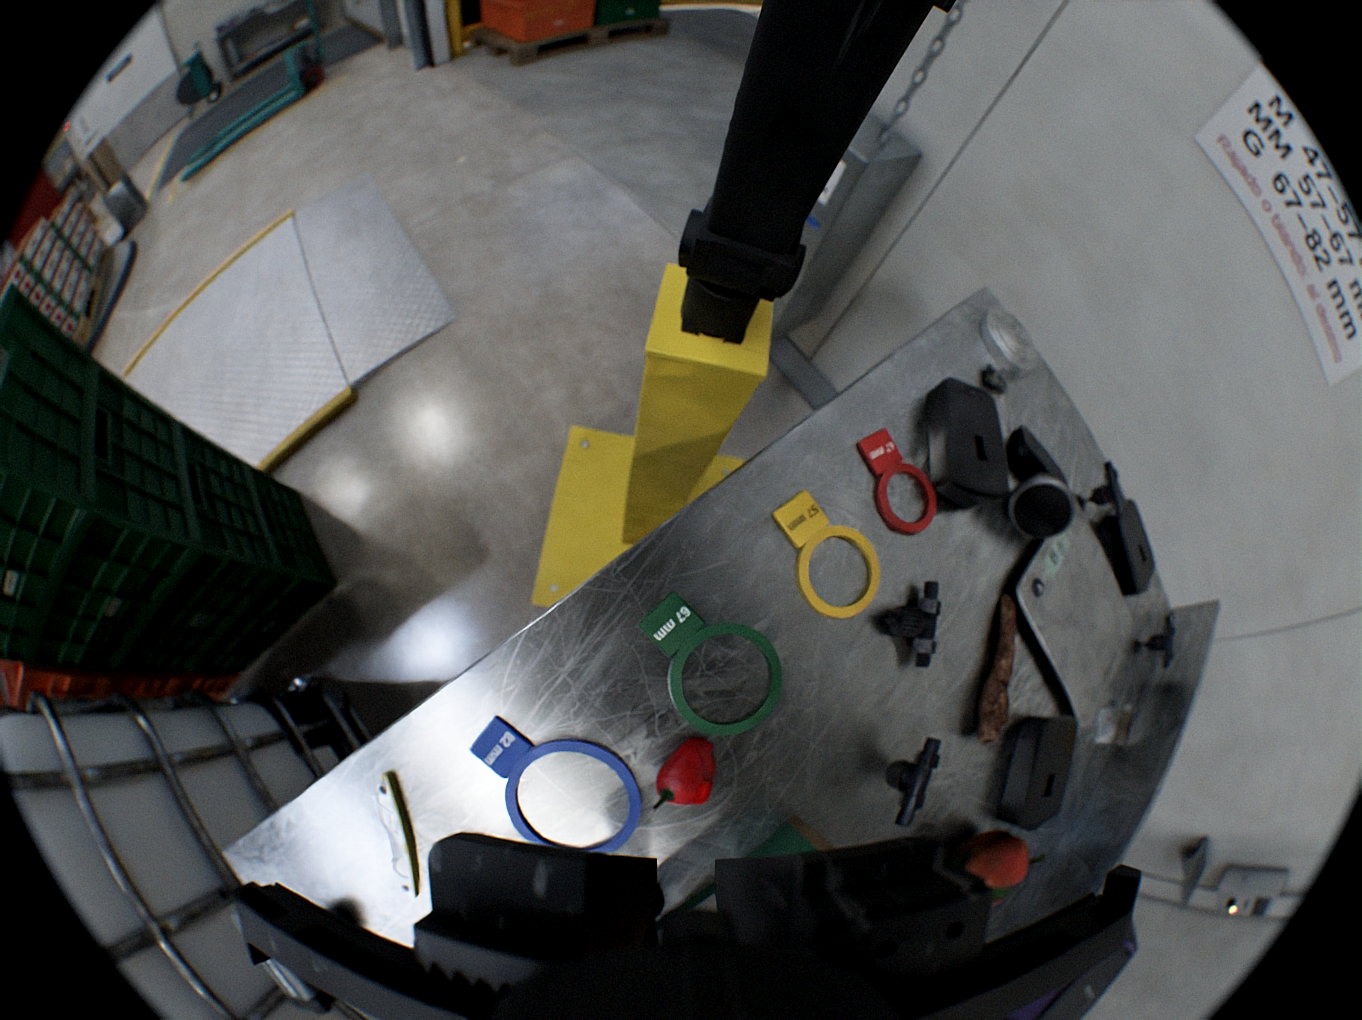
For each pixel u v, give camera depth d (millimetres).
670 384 425
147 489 410
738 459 1342
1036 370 473
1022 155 465
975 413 389
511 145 1591
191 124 1513
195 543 518
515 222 1468
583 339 1378
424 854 253
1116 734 337
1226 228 221
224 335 1137
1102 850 259
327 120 1561
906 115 578
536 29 1659
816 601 346
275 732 630
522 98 1719
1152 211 330
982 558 387
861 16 81
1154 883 757
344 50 1878
